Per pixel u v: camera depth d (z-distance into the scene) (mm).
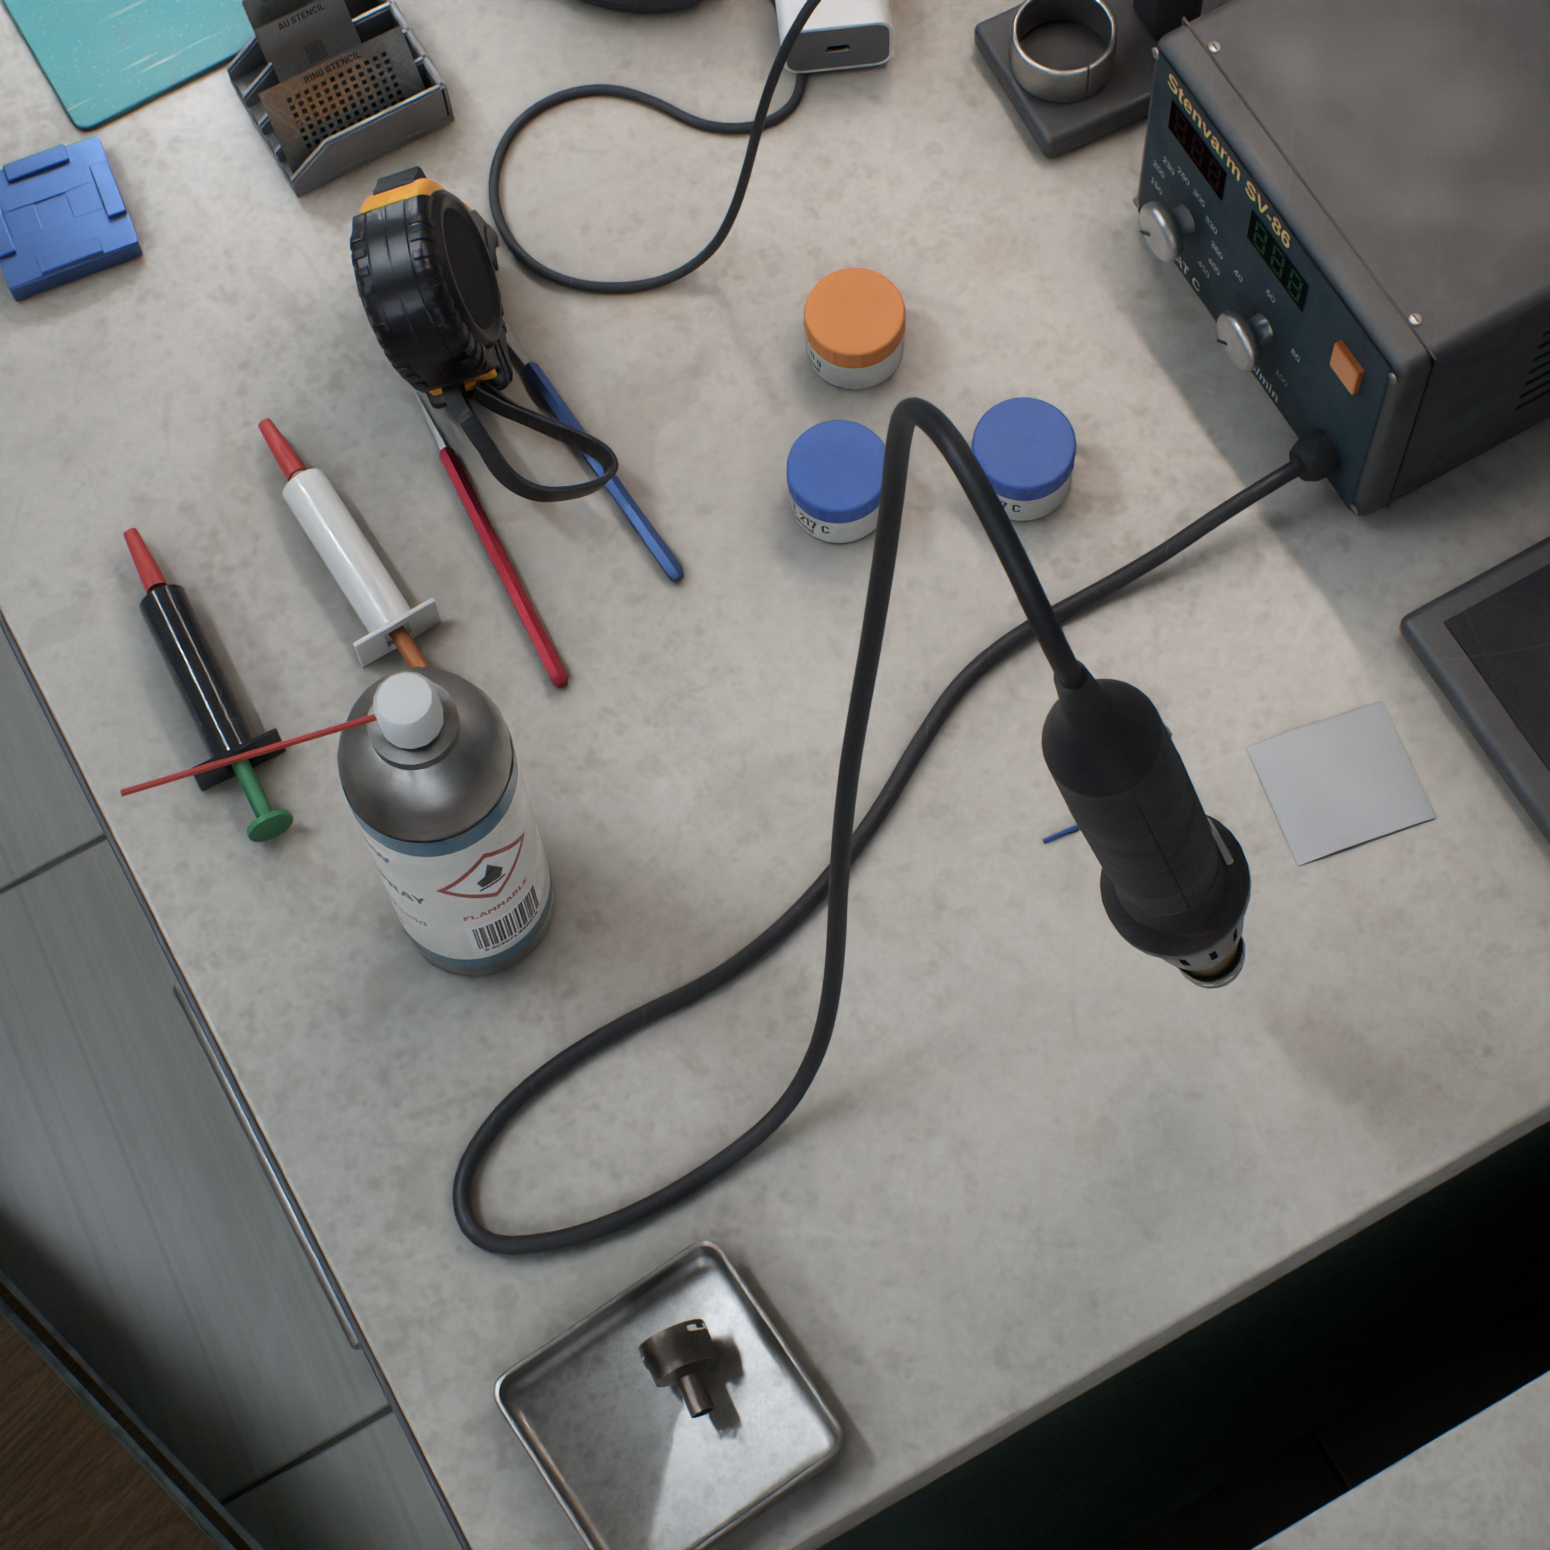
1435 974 996
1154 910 837
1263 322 1038
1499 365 995
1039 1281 962
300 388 1095
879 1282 964
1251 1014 993
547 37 1148
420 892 936
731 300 1102
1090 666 1042
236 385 1097
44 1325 1735
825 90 1134
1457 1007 991
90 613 1064
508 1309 966
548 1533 939
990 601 1053
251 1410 1743
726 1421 948
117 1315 1767
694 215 1116
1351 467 1032
